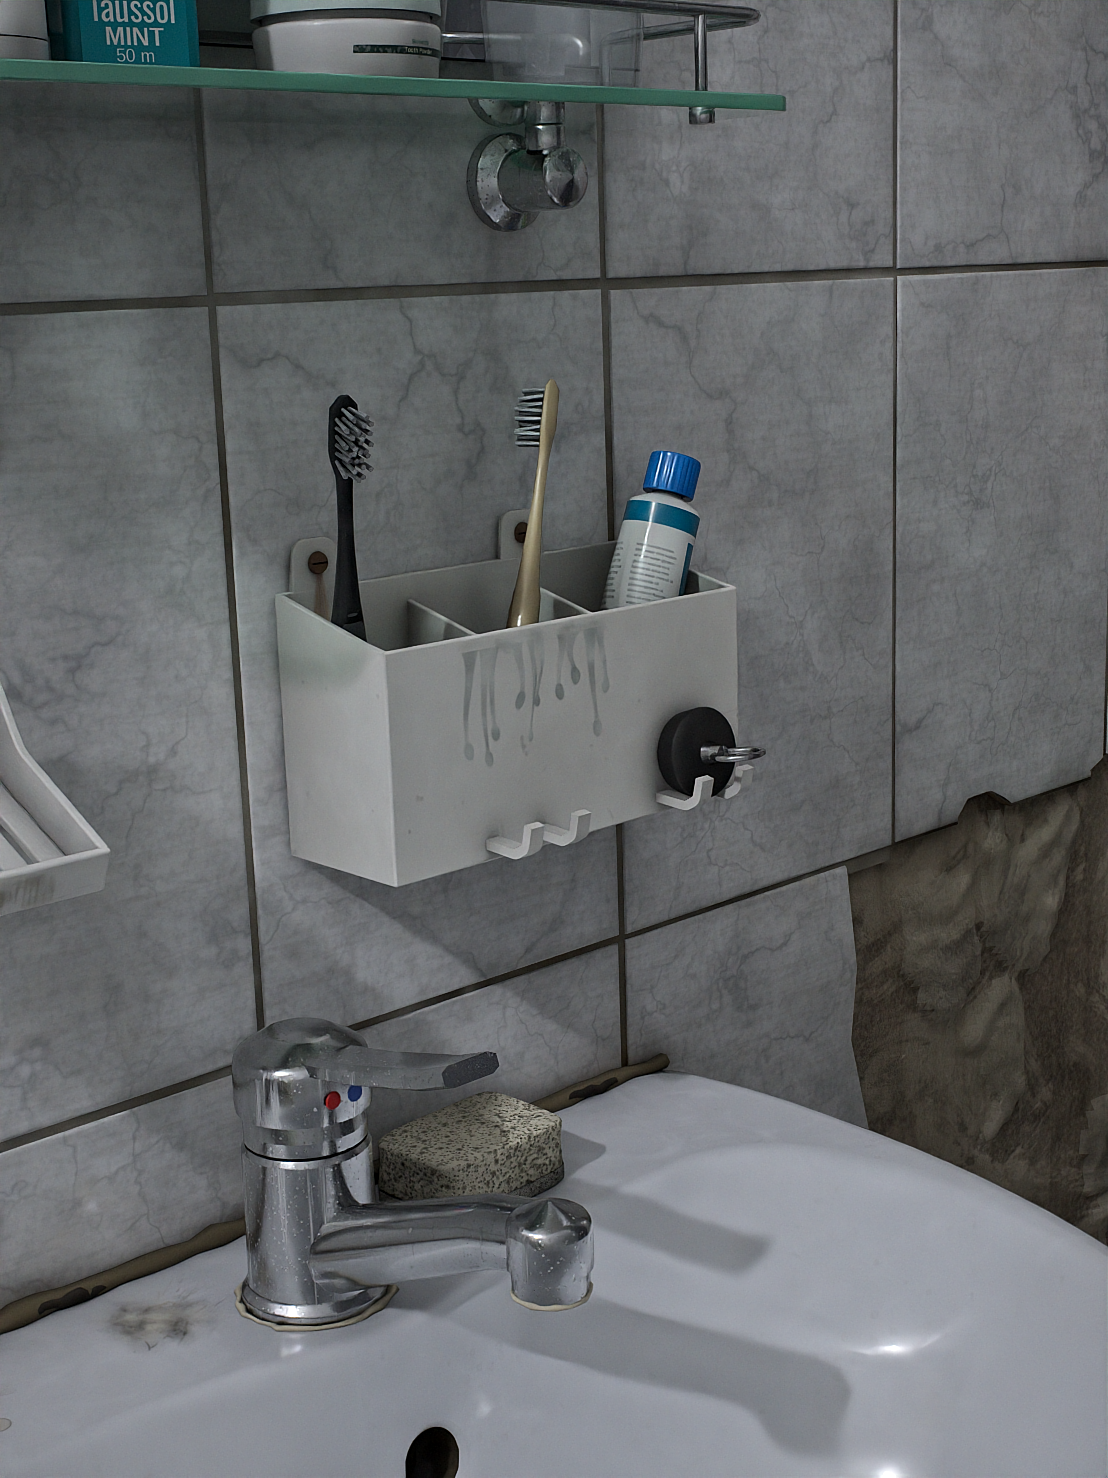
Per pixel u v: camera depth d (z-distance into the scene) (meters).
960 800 1.150
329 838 0.810
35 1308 0.773
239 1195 0.842
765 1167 0.896
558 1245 0.661
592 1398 0.815
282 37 0.697
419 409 0.849
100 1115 0.793
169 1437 0.710
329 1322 0.761
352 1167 0.759
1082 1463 0.777
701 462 0.968
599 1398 0.816
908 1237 0.856
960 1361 0.819
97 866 0.673
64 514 0.744
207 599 0.791
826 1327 0.842
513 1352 0.801
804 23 0.973
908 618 1.094
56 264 0.727
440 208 0.841
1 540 0.728
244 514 0.797
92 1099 0.787
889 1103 1.159
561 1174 0.874
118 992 0.788
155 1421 0.710
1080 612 1.206
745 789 0.877
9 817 0.695
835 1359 0.836
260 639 0.810
